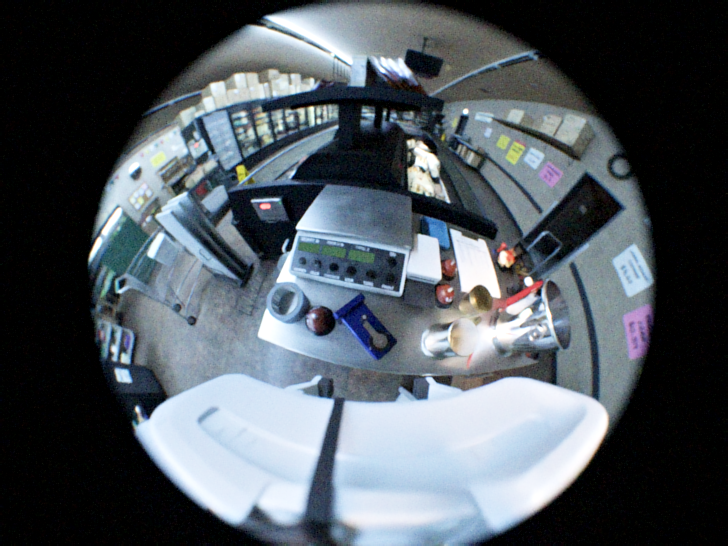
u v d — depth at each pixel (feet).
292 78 5.007
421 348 1.197
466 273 1.582
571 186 2.378
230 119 3.572
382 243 1.304
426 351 1.153
